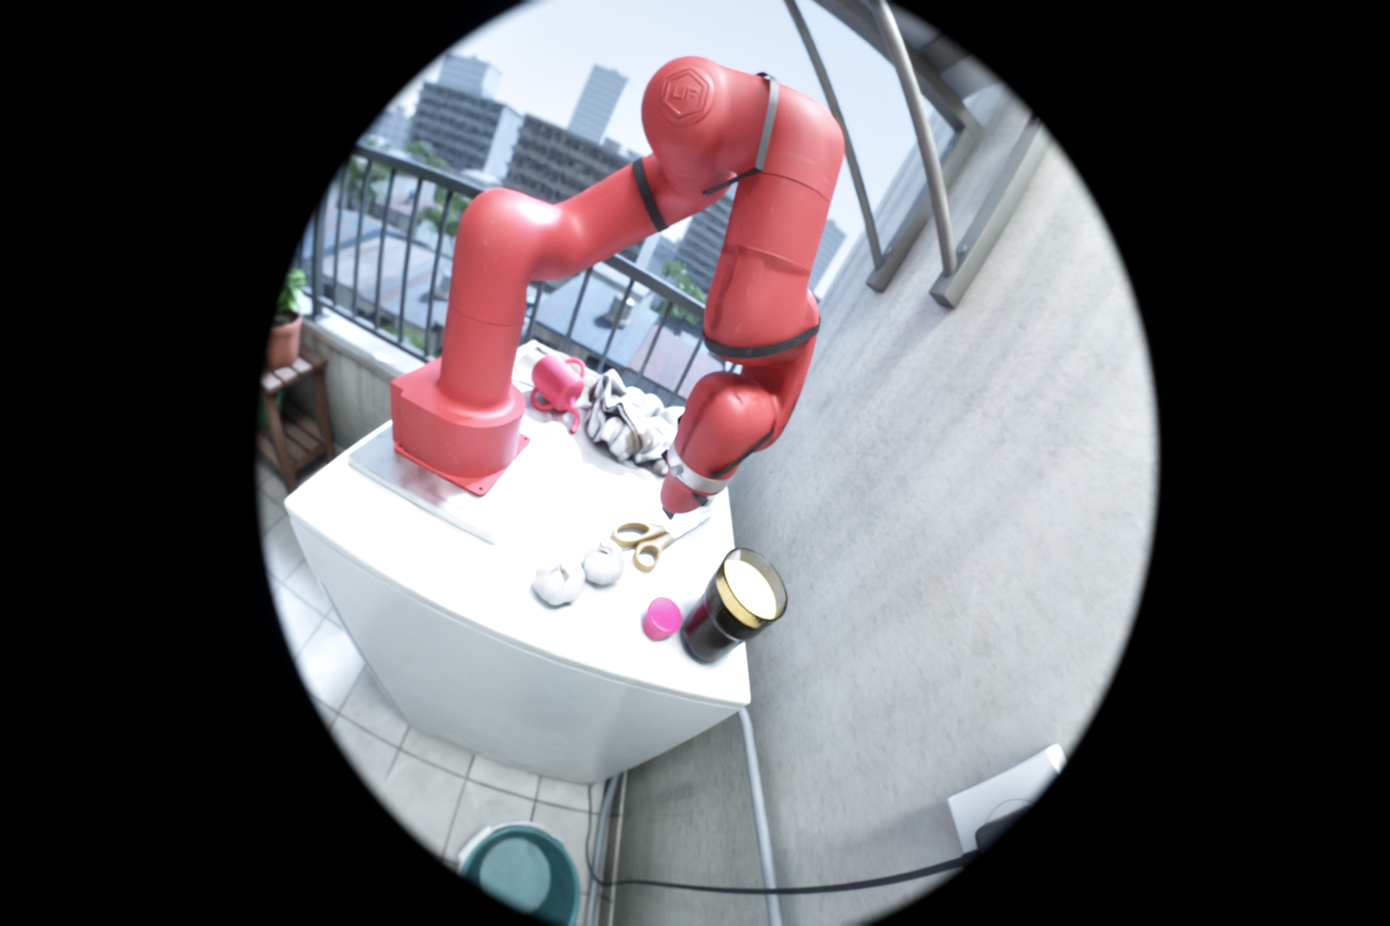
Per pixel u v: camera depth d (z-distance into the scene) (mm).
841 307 655
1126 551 122
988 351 285
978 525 242
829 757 274
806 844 235
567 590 275
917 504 316
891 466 373
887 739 232
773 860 240
